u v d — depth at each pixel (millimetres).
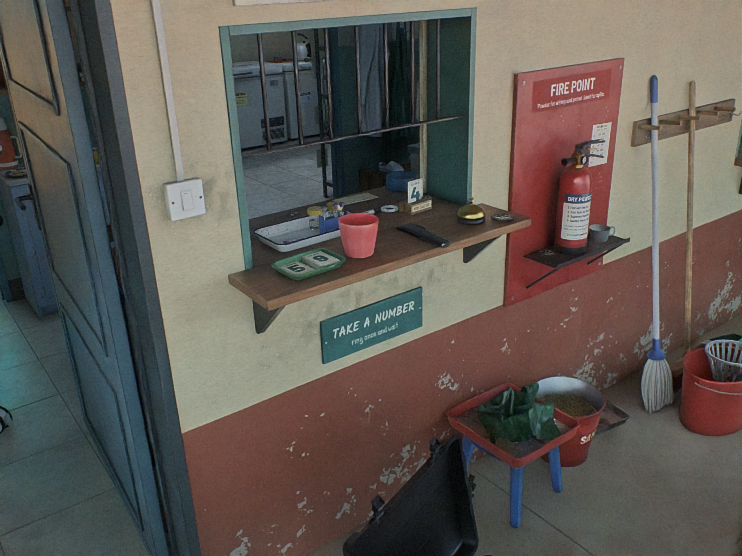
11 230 3942
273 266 1757
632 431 2793
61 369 3398
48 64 1670
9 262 4084
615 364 3072
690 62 2719
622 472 2569
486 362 2517
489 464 2636
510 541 2277
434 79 2177
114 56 1451
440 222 2085
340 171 5297
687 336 3036
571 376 2886
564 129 2357
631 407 2946
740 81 2986
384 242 1945
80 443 2843
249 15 1602
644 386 2897
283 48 8340
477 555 2227
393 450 2357
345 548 1618
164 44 1495
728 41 2836
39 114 1983
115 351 1864
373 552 1725
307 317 1966
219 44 1580
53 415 3035
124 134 1510
